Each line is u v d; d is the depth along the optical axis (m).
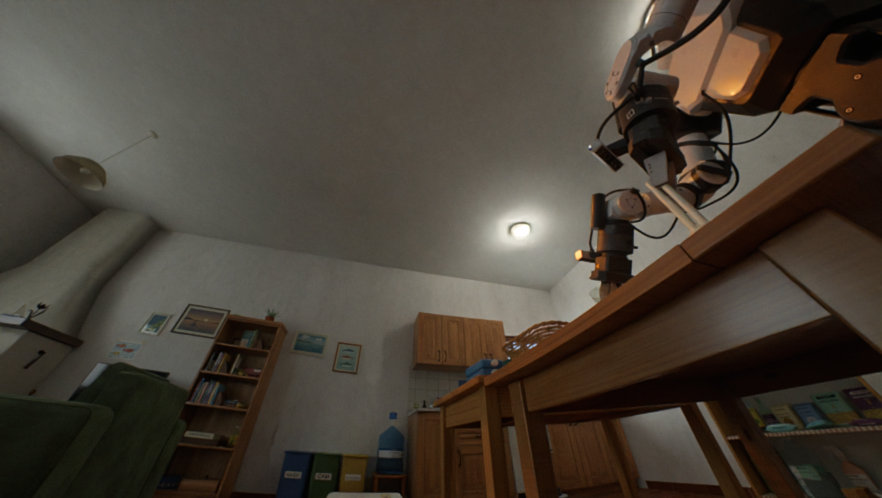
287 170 2.635
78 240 2.517
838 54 0.304
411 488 1.981
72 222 2.777
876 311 0.144
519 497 2.012
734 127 2.016
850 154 0.141
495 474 0.591
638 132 0.366
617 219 0.569
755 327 0.214
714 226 0.222
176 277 2.917
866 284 0.149
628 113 0.393
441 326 3.242
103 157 2.355
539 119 2.237
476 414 0.786
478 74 1.950
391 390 2.845
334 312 3.291
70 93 1.844
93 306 2.396
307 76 1.922
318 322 3.136
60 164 1.603
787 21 0.341
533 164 2.622
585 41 1.725
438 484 1.908
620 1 1.519
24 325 1.692
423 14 1.625
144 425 0.983
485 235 3.489
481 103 2.140
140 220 2.947
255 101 2.047
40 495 0.611
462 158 2.587
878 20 0.285
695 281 0.270
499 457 0.621
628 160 2.527
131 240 2.853
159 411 1.059
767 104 0.415
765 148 1.786
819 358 0.587
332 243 3.594
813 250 0.178
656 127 0.341
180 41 1.646
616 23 1.621
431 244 3.629
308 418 2.412
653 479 2.182
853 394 1.164
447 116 2.239
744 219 0.198
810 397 1.358
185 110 2.052
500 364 0.822
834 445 1.207
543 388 0.525
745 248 0.222
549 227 3.359
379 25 1.671
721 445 1.758
